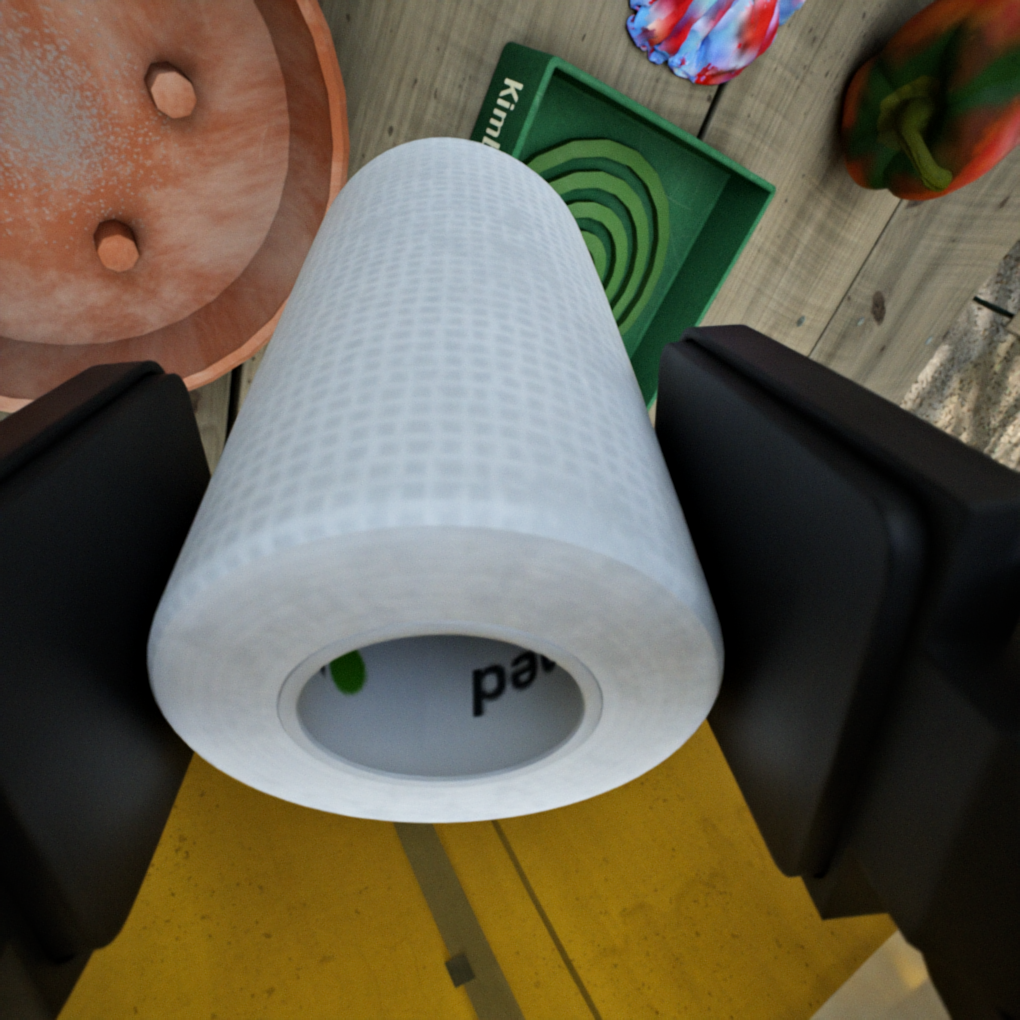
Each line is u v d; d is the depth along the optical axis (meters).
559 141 0.254
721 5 0.237
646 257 0.315
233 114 0.193
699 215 0.314
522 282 0.059
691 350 0.058
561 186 0.263
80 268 0.199
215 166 0.200
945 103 0.276
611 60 0.247
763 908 1.269
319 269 0.068
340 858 1.100
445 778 0.058
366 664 0.062
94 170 0.185
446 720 0.062
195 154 0.195
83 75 0.172
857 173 0.315
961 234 0.449
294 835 1.107
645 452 0.050
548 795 0.061
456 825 1.215
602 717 0.051
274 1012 0.901
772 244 0.359
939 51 0.270
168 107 0.173
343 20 0.196
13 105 0.170
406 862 1.130
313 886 1.051
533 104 0.211
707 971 1.136
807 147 0.325
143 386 0.055
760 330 0.404
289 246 0.213
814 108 0.311
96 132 0.180
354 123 0.218
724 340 0.055
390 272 0.059
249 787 1.150
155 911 0.952
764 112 0.298
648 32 0.238
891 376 0.533
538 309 0.056
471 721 0.062
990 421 3.030
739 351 0.052
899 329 0.490
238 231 0.216
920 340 0.519
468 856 1.175
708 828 1.385
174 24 0.174
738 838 1.387
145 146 0.187
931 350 0.541
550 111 0.244
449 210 0.069
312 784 0.057
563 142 0.253
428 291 0.054
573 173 0.262
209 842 1.055
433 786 0.058
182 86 0.172
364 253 0.064
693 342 0.060
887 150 0.302
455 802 0.061
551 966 1.069
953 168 0.283
